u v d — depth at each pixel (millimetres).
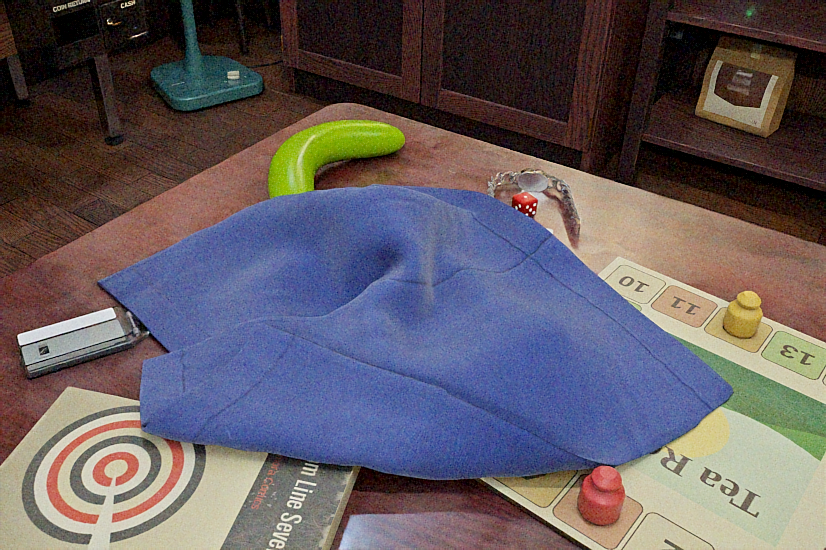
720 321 530
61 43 1657
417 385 426
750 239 621
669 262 593
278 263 547
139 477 400
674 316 533
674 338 509
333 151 675
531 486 414
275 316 494
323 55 2083
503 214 613
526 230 590
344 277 533
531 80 1773
